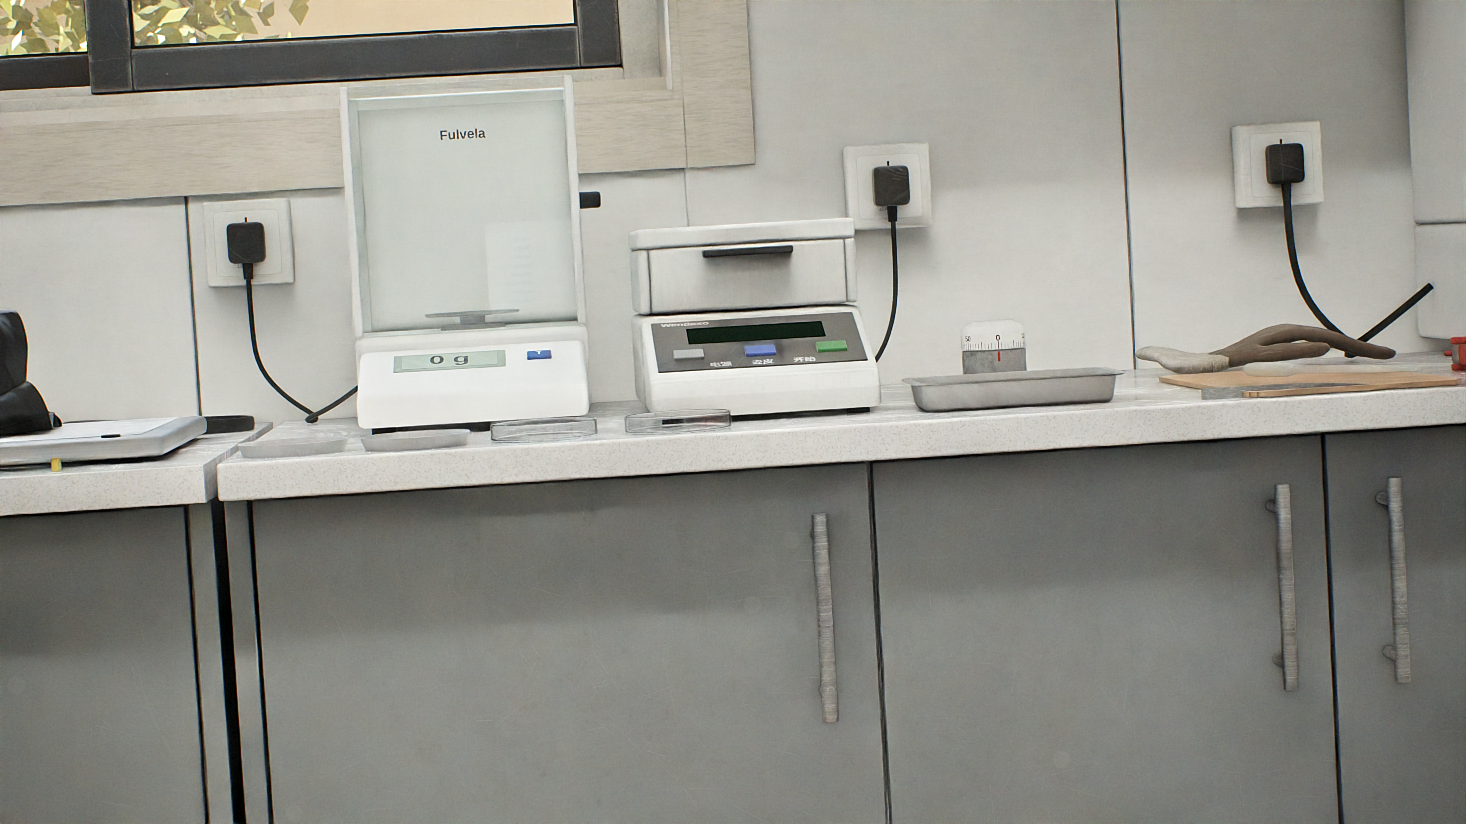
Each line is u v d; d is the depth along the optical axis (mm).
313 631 2336
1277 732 2396
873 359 2480
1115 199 2953
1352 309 2976
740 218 2927
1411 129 2915
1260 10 2953
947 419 2324
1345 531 2391
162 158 2875
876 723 2372
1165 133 2953
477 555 2342
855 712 2370
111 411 2893
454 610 2343
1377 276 2976
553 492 2344
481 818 2353
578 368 2564
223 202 2853
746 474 2354
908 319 2944
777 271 2582
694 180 2922
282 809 2341
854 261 2587
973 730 2378
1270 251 2967
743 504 2355
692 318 2573
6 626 2318
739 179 2925
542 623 2348
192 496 2284
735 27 2908
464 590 2343
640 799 2362
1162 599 2383
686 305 2578
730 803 2367
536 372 2559
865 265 2938
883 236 2938
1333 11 2958
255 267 2857
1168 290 2962
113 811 2332
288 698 2337
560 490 2344
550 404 2526
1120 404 2381
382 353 2605
